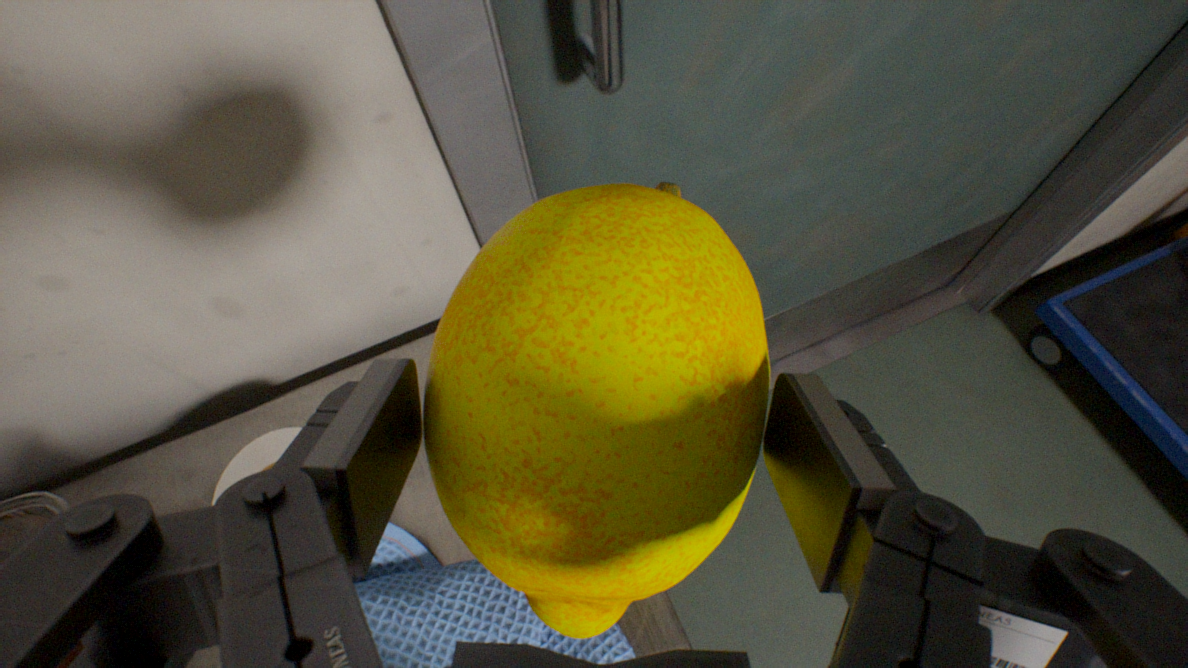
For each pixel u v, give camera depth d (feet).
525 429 0.324
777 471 0.386
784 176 2.211
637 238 0.353
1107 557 0.236
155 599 0.240
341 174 1.084
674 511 0.334
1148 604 0.222
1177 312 3.551
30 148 0.837
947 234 3.452
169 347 1.277
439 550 1.299
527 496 0.325
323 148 1.025
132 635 0.244
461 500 0.347
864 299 3.834
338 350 1.534
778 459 0.385
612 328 0.327
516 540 0.334
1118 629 0.212
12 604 0.204
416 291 1.460
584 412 0.319
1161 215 4.058
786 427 0.373
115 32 0.763
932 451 3.859
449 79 0.982
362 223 1.204
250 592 0.194
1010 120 2.569
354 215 1.178
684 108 1.693
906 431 3.929
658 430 0.326
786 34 1.612
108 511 0.238
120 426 1.435
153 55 0.802
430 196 1.217
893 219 2.954
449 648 1.104
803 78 1.792
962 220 3.359
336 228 1.187
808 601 3.540
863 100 2.010
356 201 1.150
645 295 0.336
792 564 3.636
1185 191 3.764
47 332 1.115
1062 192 3.295
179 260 1.099
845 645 0.184
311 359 1.519
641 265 0.342
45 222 0.935
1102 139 2.952
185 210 1.017
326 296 1.343
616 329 0.327
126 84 0.818
